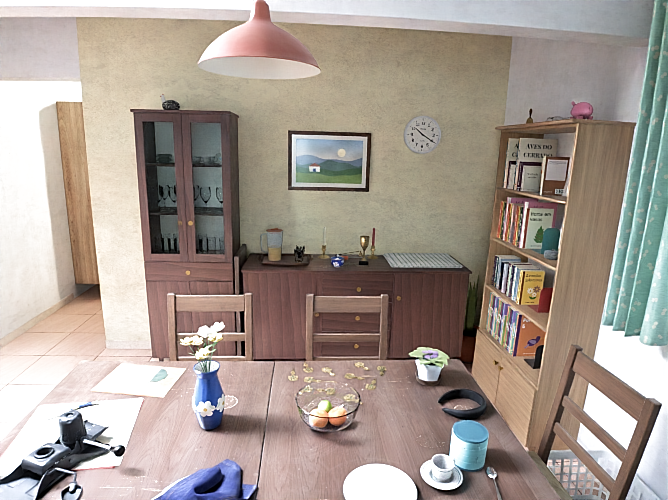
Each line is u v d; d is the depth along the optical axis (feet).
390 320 10.015
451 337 10.243
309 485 3.647
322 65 9.987
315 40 9.844
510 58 10.264
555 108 8.385
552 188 7.357
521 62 9.728
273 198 10.634
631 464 4.098
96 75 9.647
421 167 10.732
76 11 5.226
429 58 10.128
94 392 4.896
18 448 3.893
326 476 3.758
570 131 7.467
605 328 6.907
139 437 4.167
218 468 3.641
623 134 6.283
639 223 5.507
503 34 5.866
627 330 5.648
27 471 3.586
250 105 10.075
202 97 9.949
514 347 8.336
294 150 10.338
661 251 5.159
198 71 9.807
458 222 11.144
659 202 5.238
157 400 4.803
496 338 9.127
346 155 10.461
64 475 3.613
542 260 7.250
